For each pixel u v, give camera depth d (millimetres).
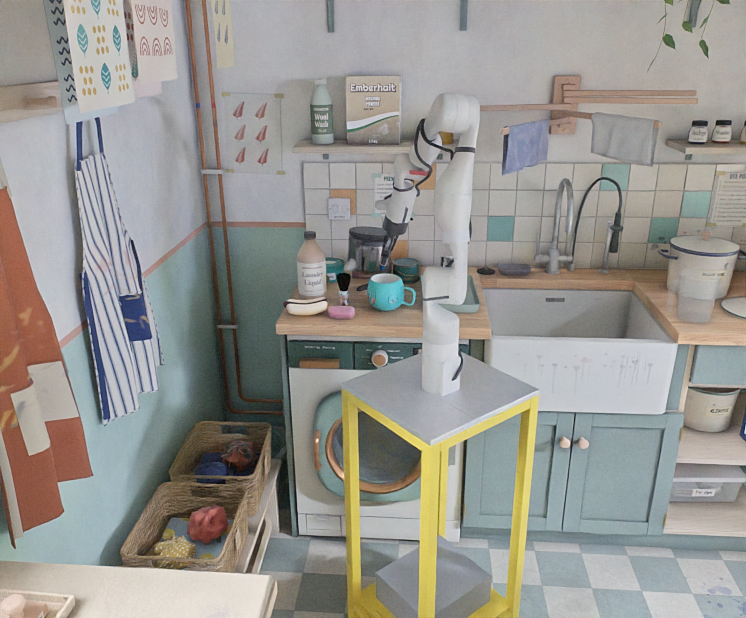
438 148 1656
